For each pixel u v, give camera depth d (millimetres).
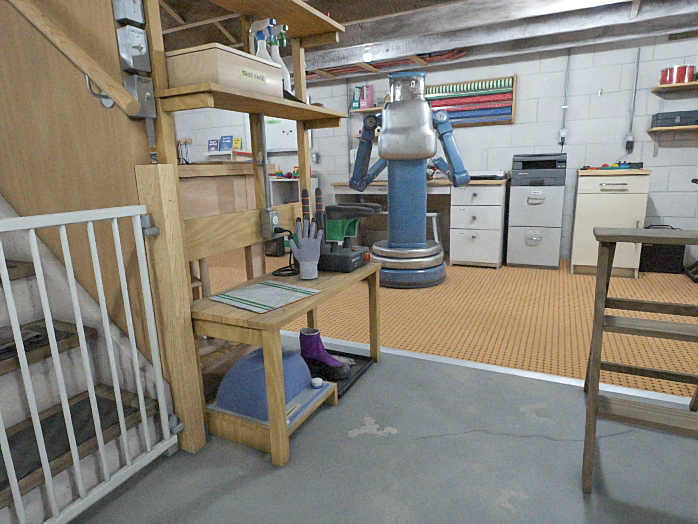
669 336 1081
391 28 2858
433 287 3079
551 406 1548
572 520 1054
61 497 1073
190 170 1399
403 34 2832
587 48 3463
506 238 3960
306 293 1432
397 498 1141
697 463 1237
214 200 1542
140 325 1325
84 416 1215
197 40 3022
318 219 1872
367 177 3349
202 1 2402
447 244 4316
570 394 1623
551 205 3365
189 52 1159
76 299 1011
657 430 1393
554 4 2433
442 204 4252
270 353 1197
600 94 3485
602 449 1310
